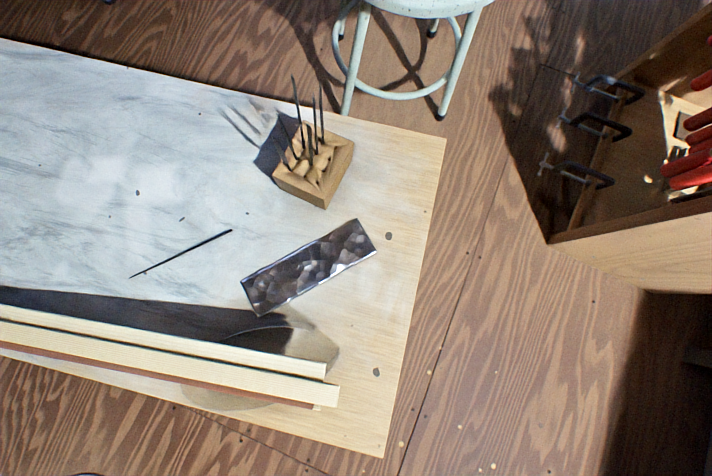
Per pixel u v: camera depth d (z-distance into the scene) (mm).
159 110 498
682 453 820
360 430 412
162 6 1072
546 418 835
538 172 964
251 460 814
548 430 829
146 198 470
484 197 949
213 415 833
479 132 988
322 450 818
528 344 870
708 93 889
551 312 886
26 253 454
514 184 957
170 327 436
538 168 967
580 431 829
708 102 911
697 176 526
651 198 877
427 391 846
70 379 849
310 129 330
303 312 440
